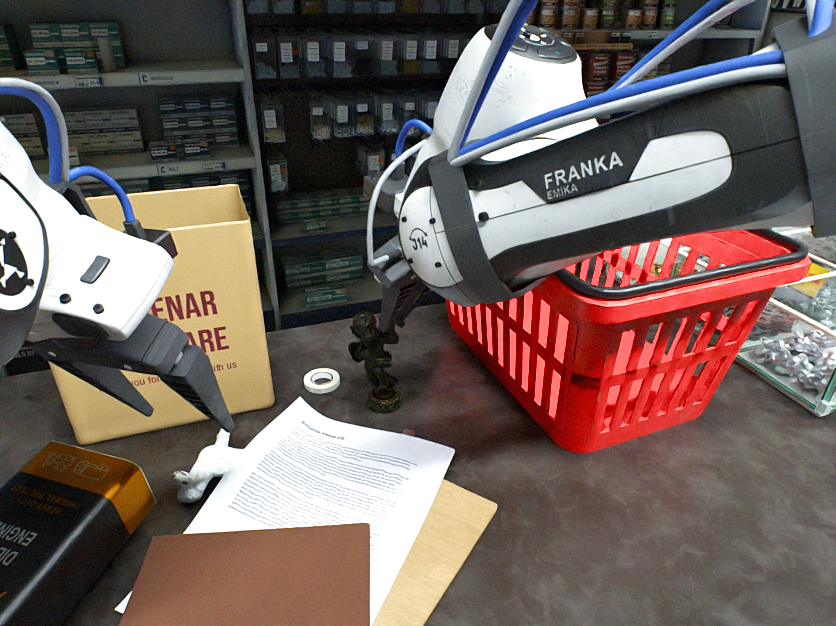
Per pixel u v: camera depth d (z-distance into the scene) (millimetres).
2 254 264
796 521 592
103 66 1948
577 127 396
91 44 1908
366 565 534
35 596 438
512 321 706
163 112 2088
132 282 351
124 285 349
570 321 580
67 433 692
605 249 292
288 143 2439
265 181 2479
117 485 513
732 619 498
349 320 936
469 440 693
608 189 277
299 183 2535
